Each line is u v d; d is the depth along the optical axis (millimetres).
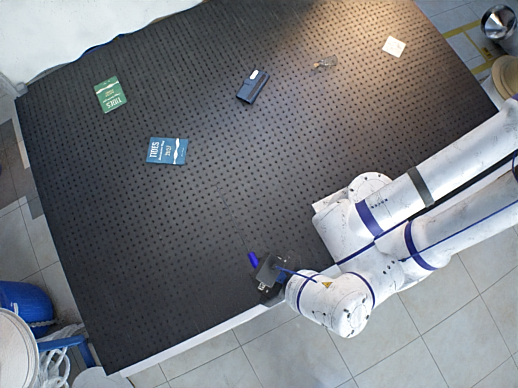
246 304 1236
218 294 1245
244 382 1839
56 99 1461
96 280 1257
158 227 1310
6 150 2211
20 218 2084
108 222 1315
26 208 2102
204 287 1252
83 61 1512
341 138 1401
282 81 1471
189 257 1280
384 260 787
